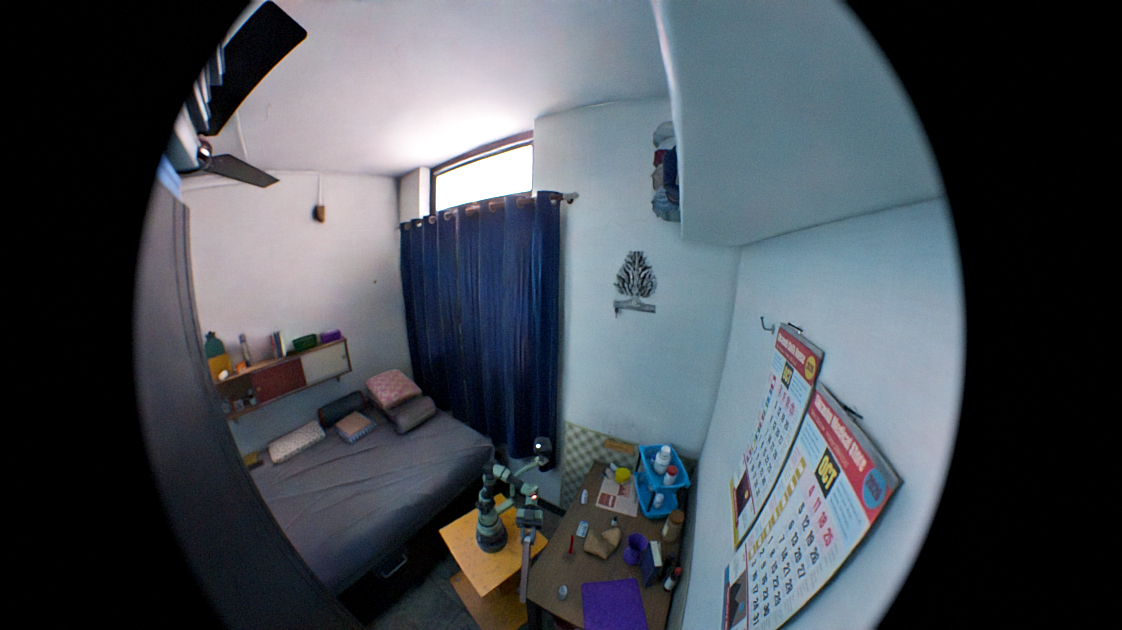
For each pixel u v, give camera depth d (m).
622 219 1.214
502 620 1.096
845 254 0.216
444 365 2.175
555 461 1.727
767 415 0.456
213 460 0.079
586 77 0.887
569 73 0.866
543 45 0.689
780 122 0.103
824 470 0.195
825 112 0.069
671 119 0.955
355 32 0.417
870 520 0.088
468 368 1.858
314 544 0.760
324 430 1.595
